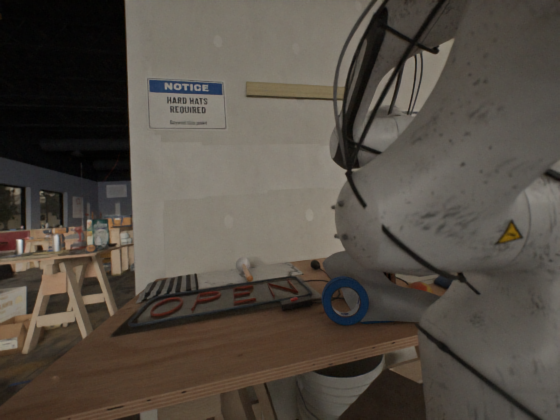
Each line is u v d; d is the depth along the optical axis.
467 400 0.182
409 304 0.515
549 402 0.161
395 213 0.171
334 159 0.454
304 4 1.275
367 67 0.324
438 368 0.202
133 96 1.045
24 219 7.840
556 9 0.108
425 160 0.164
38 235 8.015
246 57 1.178
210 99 1.119
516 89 0.127
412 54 0.303
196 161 1.085
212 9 1.157
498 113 0.134
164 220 1.036
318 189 1.212
